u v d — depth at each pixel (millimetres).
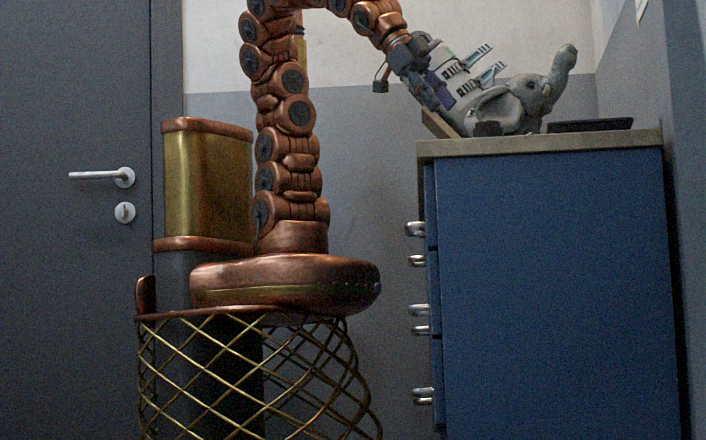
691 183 2744
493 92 3299
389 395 3790
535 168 2809
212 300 3390
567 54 3297
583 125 2837
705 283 2697
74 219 3981
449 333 2750
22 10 4137
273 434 3793
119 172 3940
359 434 3488
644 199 2775
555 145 2806
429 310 3079
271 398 3816
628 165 2794
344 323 3512
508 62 3971
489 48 3733
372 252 3883
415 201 3905
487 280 2767
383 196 3916
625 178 2788
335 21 4043
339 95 3993
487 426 2702
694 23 2816
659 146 2797
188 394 3304
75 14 4119
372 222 3902
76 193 3998
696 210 2731
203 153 3562
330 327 3422
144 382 3493
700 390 2651
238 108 4010
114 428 3836
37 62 4096
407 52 3162
